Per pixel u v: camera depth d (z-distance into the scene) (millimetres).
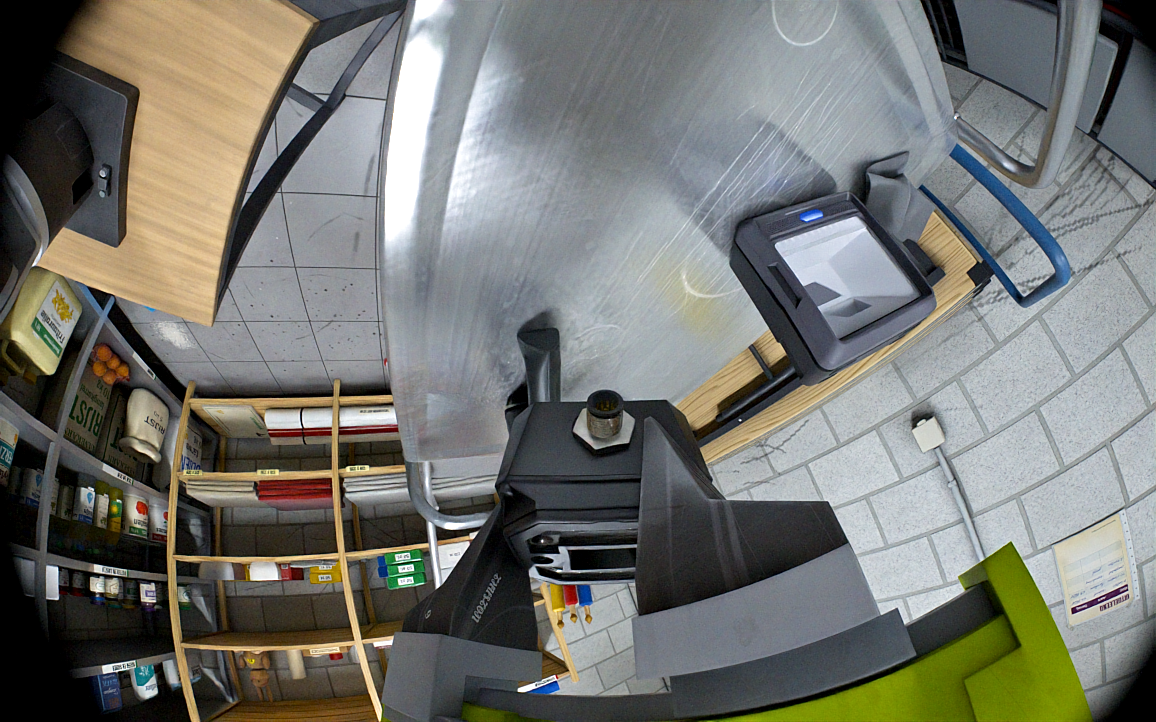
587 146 183
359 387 1555
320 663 915
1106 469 241
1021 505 443
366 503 1402
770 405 878
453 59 113
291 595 1048
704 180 232
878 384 863
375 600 1276
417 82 115
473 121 148
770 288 266
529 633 91
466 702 64
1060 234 364
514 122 156
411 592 1397
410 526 1613
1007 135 430
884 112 199
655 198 235
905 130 220
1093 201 259
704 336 471
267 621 889
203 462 1098
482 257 231
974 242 543
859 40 140
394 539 1525
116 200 76
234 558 740
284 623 937
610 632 1715
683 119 183
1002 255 521
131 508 482
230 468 1192
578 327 350
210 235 158
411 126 132
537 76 138
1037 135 352
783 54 150
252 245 718
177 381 906
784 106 186
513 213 208
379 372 1516
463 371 348
